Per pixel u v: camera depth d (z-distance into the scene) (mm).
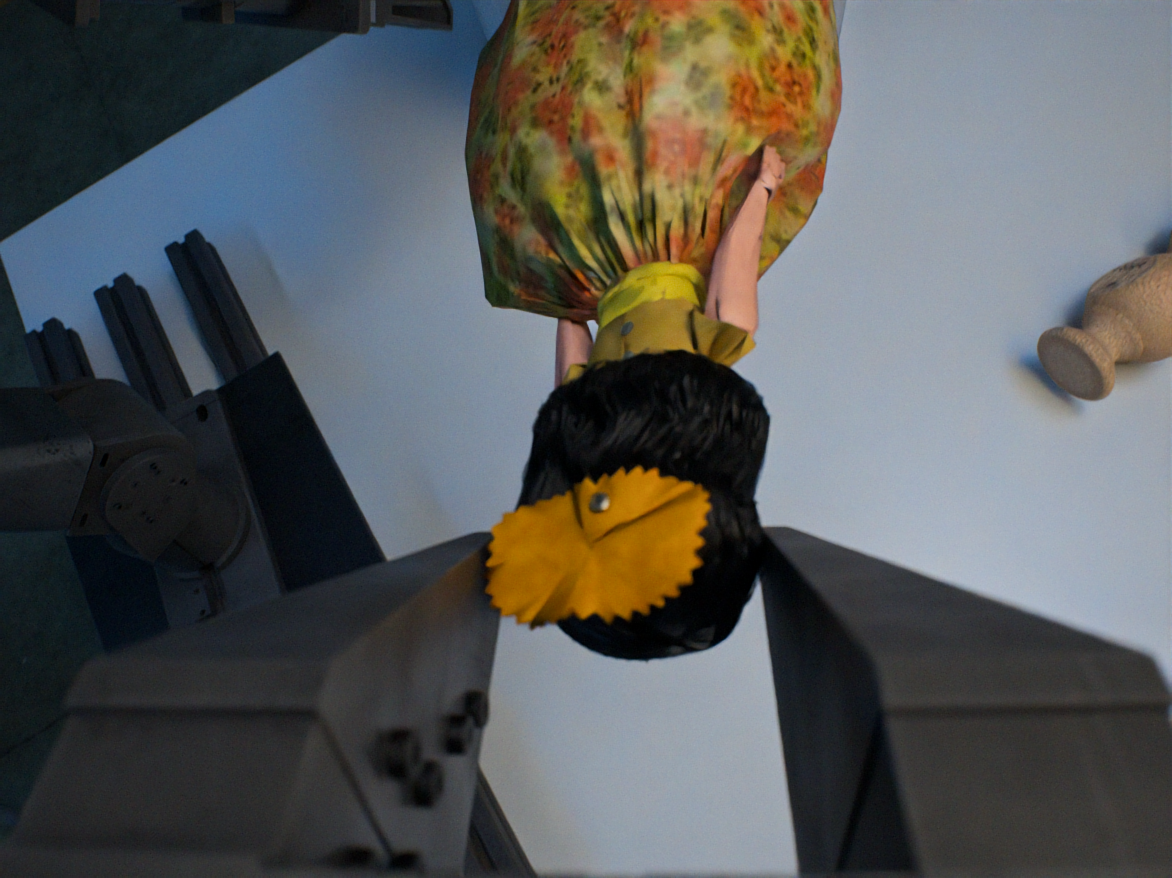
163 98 1936
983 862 66
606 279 205
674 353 167
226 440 585
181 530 495
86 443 417
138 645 89
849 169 634
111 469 438
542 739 530
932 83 649
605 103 200
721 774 507
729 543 151
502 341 630
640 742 520
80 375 653
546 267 217
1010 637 83
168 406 621
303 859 75
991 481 540
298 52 1915
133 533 465
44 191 1897
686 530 131
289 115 741
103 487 437
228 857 67
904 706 74
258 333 667
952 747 73
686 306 188
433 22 451
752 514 161
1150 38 633
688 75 193
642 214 197
